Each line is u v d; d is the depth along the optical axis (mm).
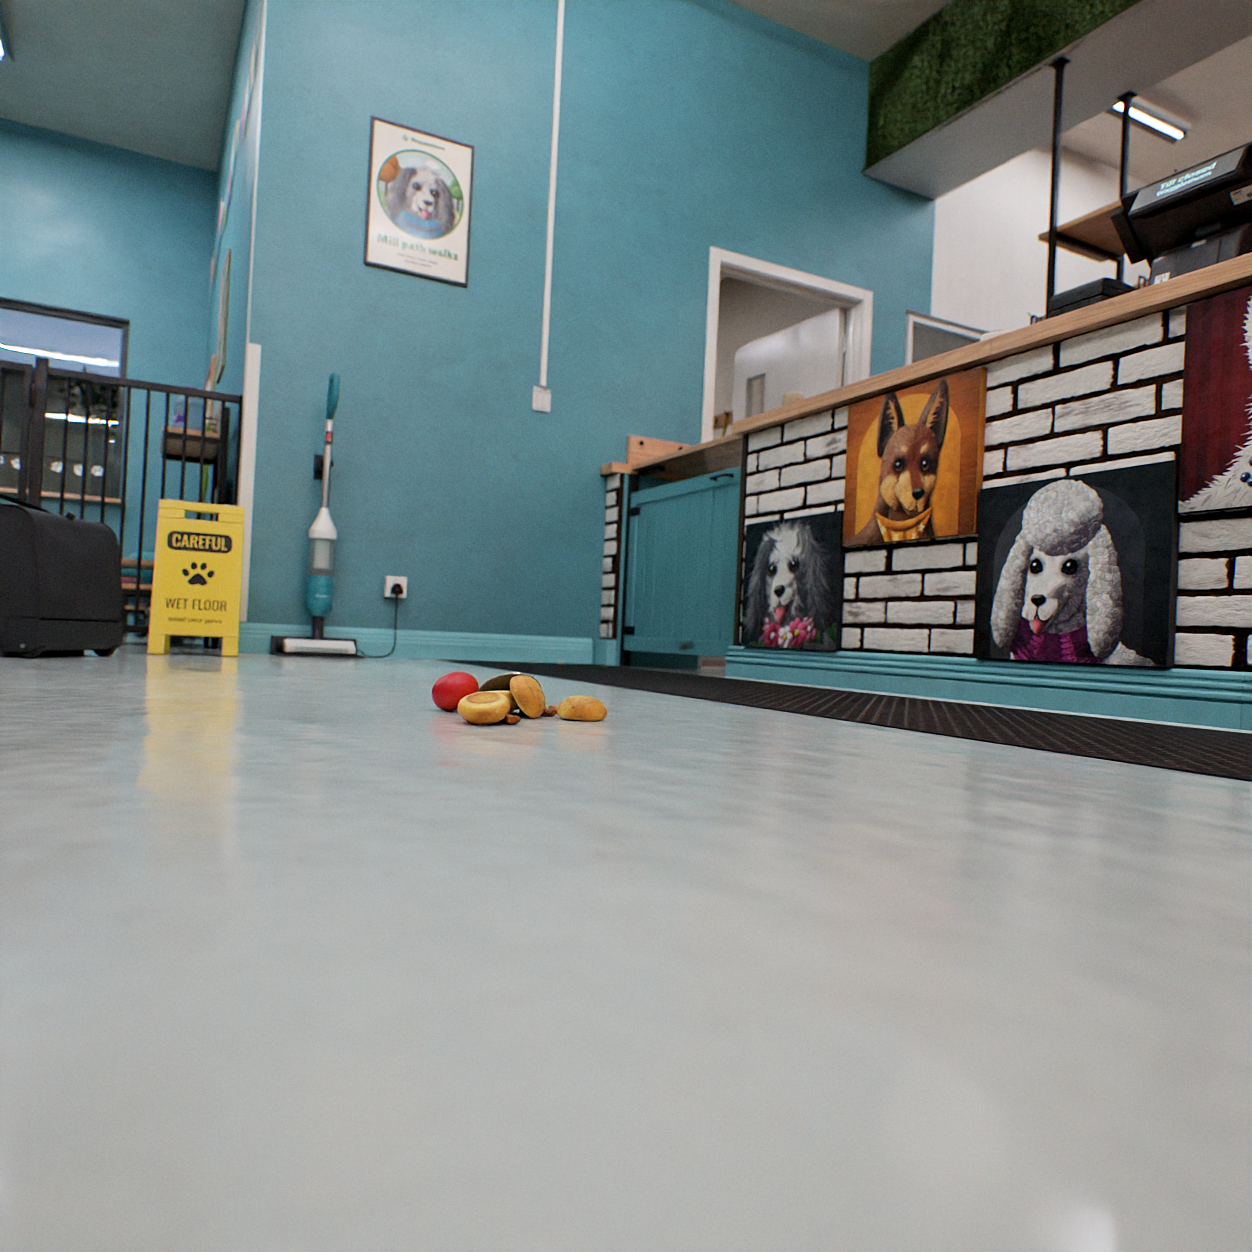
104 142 6359
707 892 476
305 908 418
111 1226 195
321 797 687
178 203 6592
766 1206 212
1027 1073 286
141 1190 207
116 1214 199
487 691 1316
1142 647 1970
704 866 531
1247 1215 217
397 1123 240
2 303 6163
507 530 4152
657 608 3996
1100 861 593
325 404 3781
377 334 3876
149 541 6528
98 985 320
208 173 6681
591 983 344
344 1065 271
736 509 3496
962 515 2423
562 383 4269
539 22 4199
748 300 6220
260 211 3659
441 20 3989
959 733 1456
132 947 358
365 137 3845
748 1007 328
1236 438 1820
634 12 4425
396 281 3910
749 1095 264
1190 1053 307
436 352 3993
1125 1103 270
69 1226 194
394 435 3913
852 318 5138
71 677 1826
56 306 6259
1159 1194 224
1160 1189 226
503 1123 243
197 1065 266
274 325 3687
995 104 4392
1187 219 2142
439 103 3989
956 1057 295
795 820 684
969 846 620
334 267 3792
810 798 786
